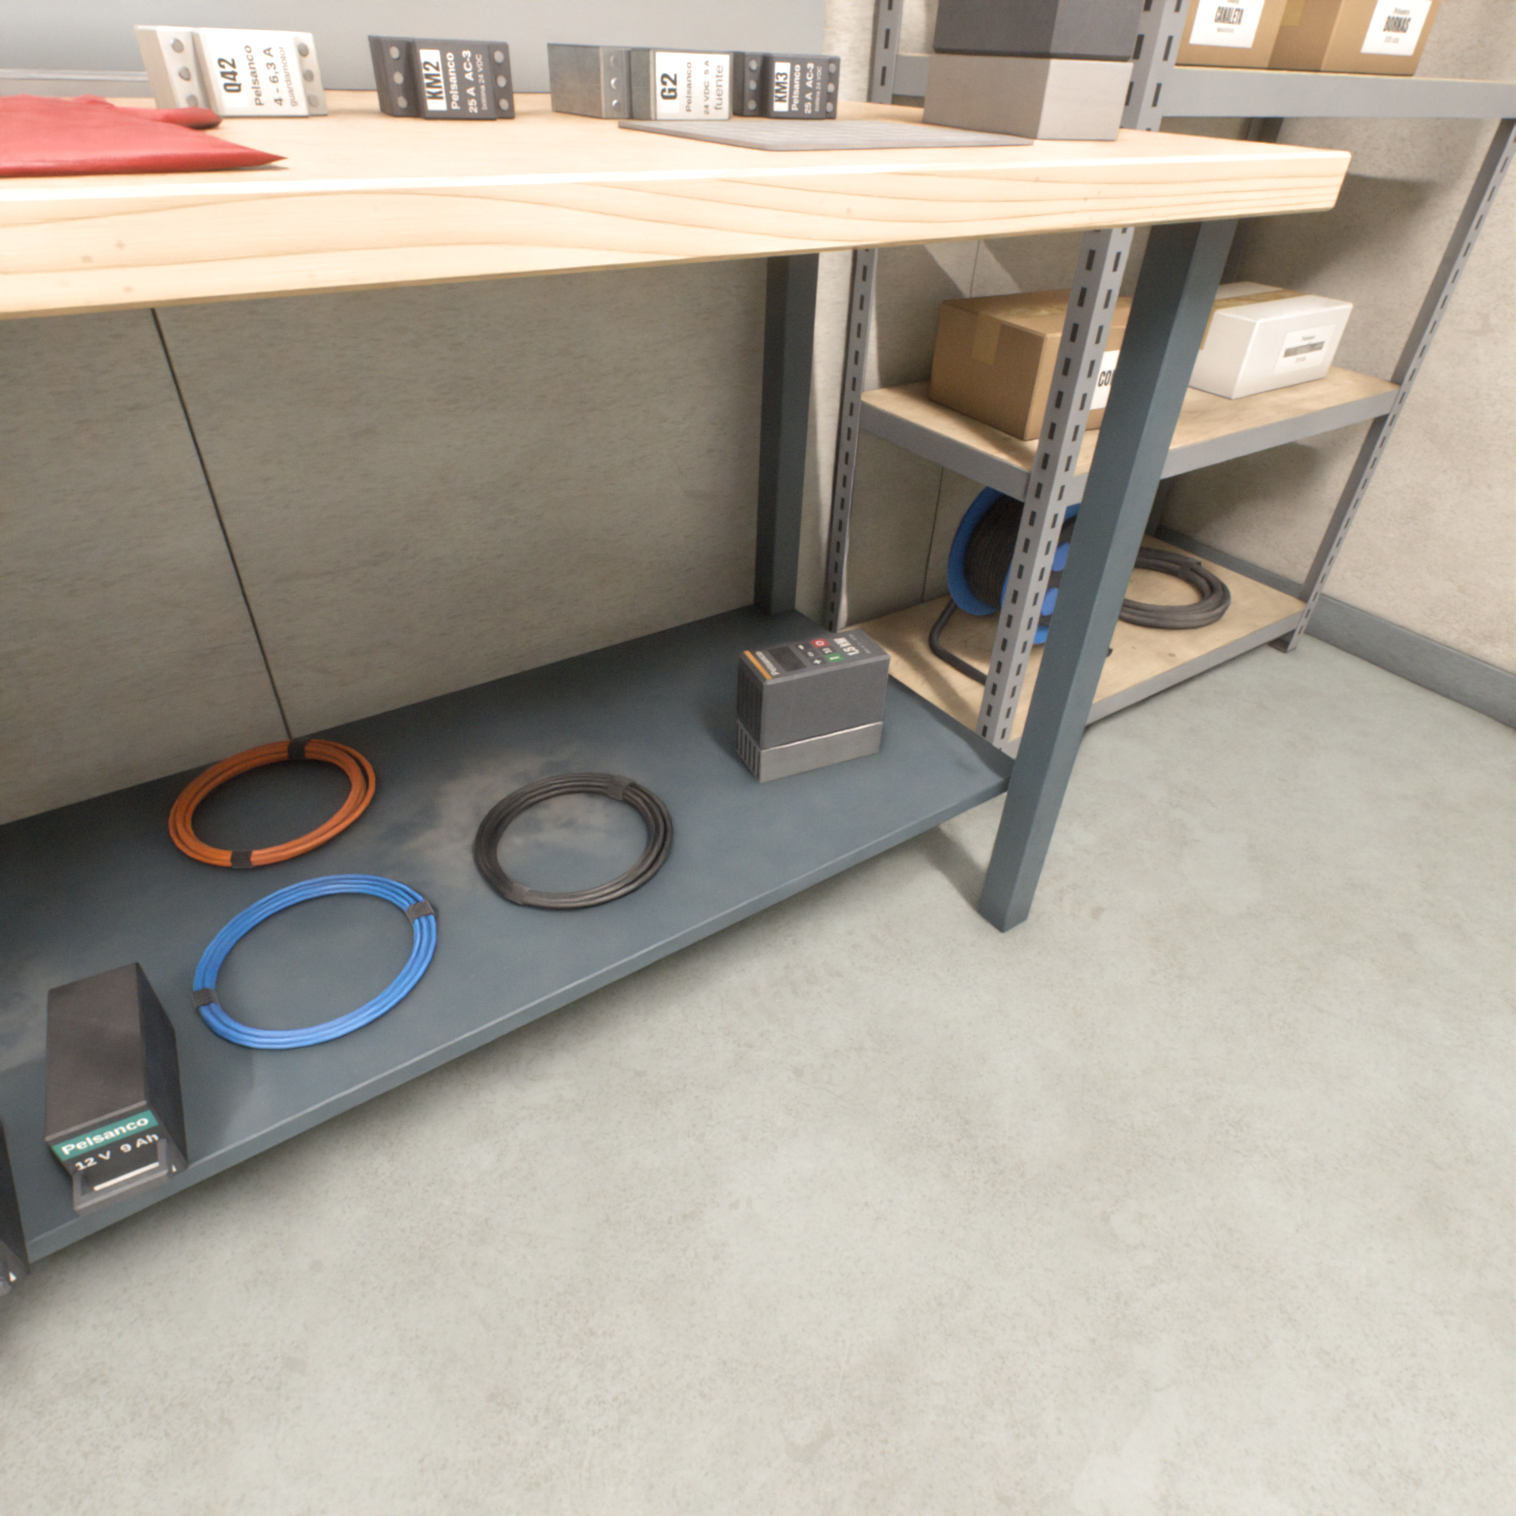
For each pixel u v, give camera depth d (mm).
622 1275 907
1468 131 1526
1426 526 1755
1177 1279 923
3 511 944
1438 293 1551
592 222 435
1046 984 1211
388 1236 928
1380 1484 795
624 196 437
